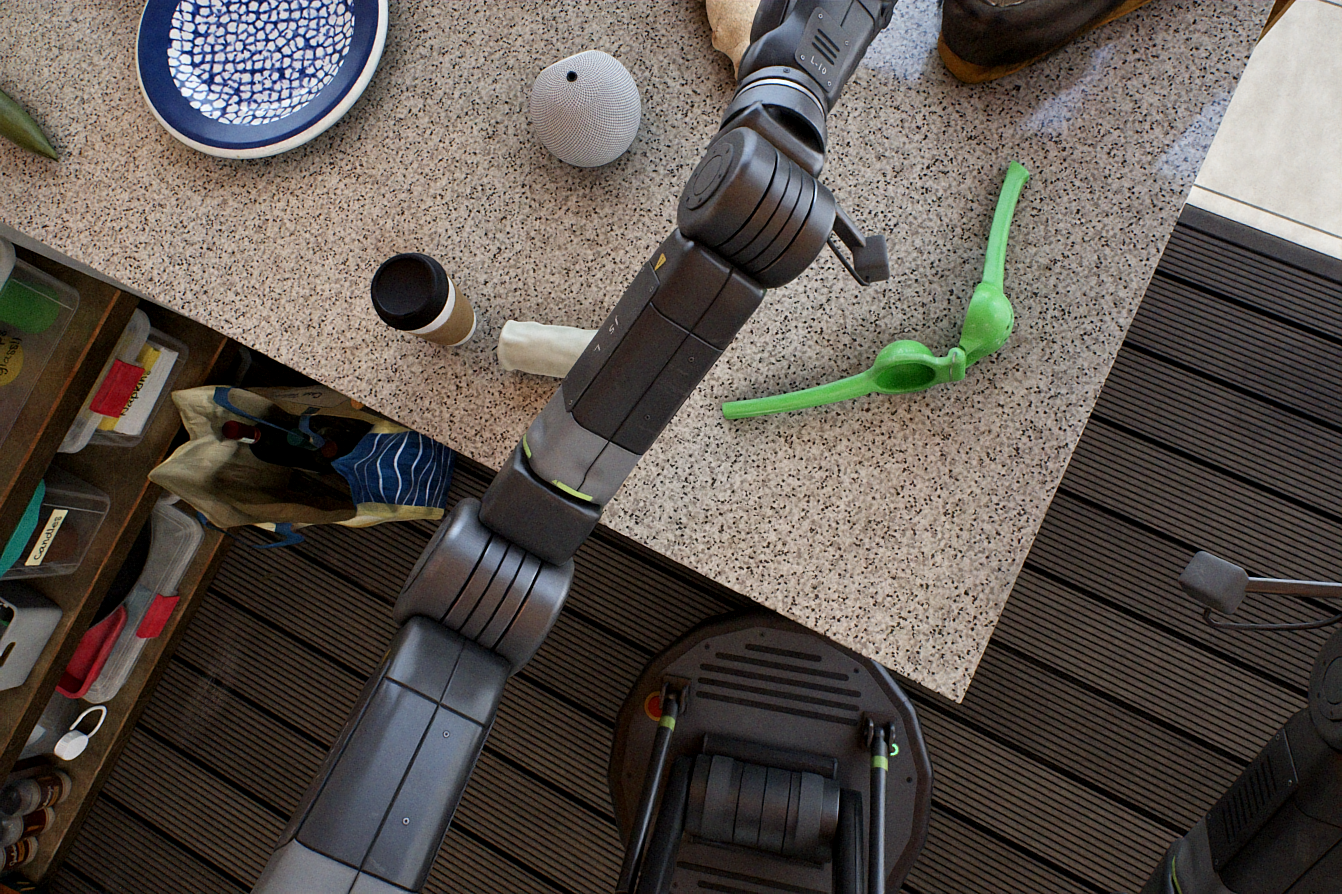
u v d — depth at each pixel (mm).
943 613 689
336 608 1733
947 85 756
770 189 449
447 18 836
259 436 1532
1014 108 745
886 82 764
